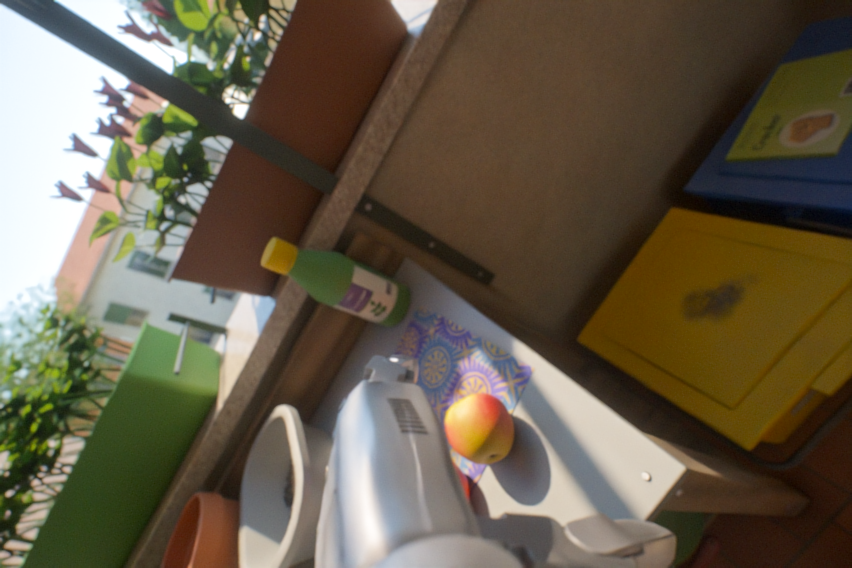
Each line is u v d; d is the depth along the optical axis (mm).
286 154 463
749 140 660
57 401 512
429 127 539
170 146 434
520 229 706
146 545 605
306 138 490
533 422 310
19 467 555
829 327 521
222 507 511
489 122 580
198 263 490
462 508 97
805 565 695
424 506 93
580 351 991
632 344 693
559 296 849
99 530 595
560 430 290
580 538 116
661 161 810
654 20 642
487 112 571
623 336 710
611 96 670
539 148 646
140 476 589
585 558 107
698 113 796
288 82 451
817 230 661
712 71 760
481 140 587
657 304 684
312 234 515
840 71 604
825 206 571
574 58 601
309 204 533
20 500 606
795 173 605
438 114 537
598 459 262
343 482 106
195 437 615
